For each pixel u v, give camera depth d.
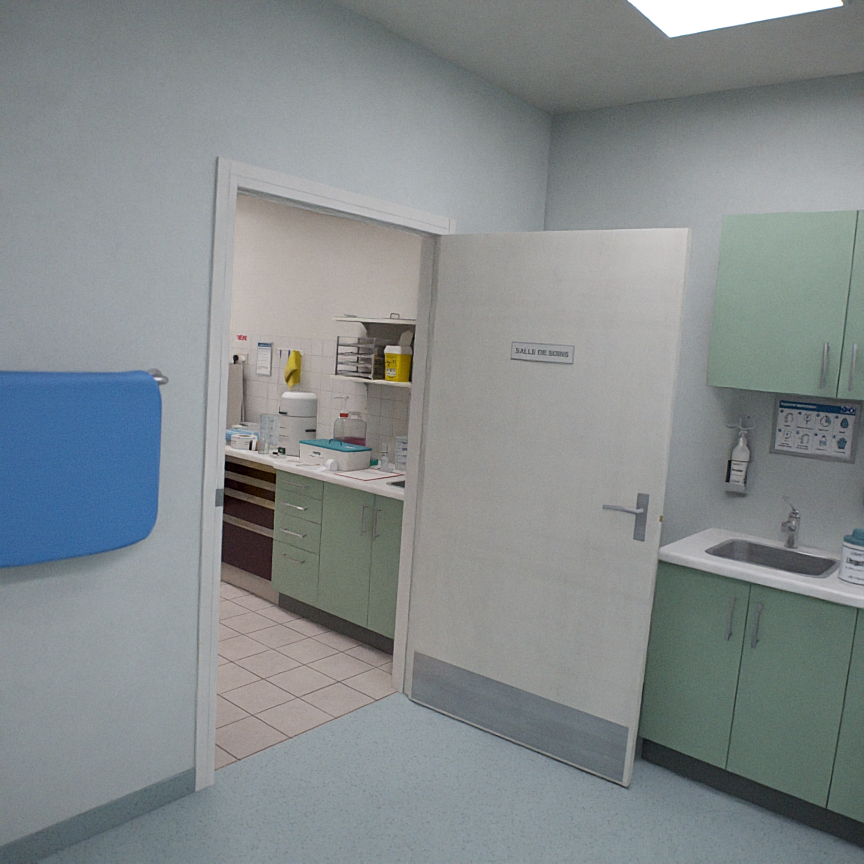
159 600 2.397
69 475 2.022
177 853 2.259
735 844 2.489
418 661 3.338
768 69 2.915
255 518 4.511
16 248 1.939
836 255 2.646
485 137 3.353
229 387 5.277
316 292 4.902
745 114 3.139
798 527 2.996
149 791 2.436
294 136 2.568
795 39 2.620
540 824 2.543
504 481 3.038
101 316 2.138
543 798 2.698
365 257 4.607
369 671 3.660
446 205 3.212
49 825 2.196
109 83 2.065
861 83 2.851
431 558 3.270
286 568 4.288
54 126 1.970
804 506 3.057
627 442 2.729
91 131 2.046
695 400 3.333
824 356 2.649
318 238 4.871
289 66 2.514
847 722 2.468
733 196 3.188
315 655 3.798
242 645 3.850
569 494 2.873
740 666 2.705
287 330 5.101
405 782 2.740
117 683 2.317
